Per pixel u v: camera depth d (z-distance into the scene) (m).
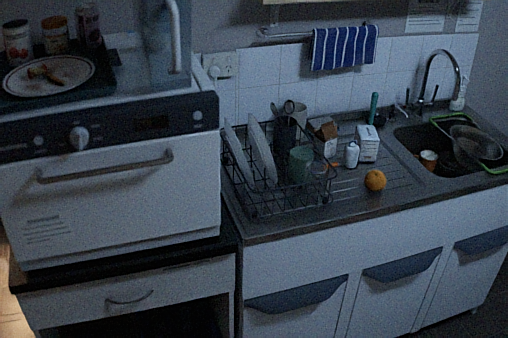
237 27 1.606
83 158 1.079
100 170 1.060
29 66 1.182
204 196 1.255
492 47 2.029
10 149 1.002
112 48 1.333
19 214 1.097
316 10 1.665
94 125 1.044
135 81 1.163
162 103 1.080
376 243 1.609
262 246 1.432
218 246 1.347
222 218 1.441
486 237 1.831
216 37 1.602
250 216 1.442
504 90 2.207
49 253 1.189
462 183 1.636
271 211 1.501
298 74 1.778
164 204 1.226
